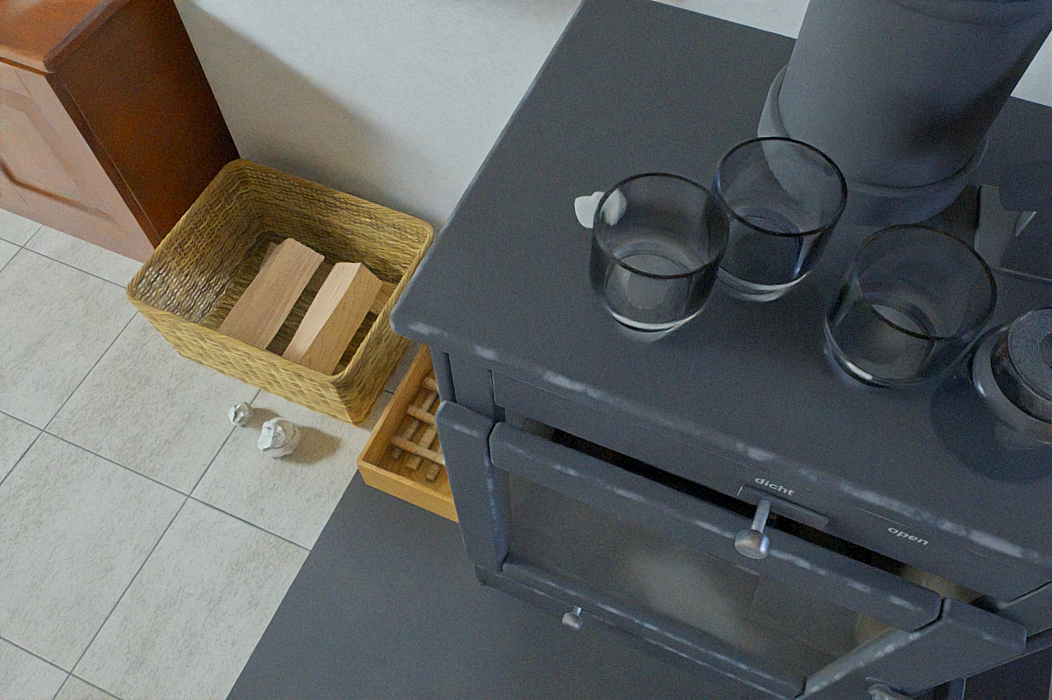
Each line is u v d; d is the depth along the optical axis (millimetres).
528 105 696
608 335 582
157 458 1429
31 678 1250
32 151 1397
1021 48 506
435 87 1199
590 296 599
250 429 1456
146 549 1349
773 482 599
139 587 1318
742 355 573
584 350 576
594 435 658
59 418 1469
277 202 1551
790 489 597
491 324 587
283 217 1582
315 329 1423
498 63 1112
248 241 1665
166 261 1421
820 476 530
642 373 567
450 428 688
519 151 670
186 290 1490
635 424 613
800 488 590
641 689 1232
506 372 584
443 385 699
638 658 1254
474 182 655
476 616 1287
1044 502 519
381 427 1356
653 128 682
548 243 623
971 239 623
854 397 557
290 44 1252
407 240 1481
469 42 1102
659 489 653
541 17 1021
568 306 595
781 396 557
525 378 580
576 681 1238
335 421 1463
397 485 1327
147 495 1396
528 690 1232
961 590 725
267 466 1421
